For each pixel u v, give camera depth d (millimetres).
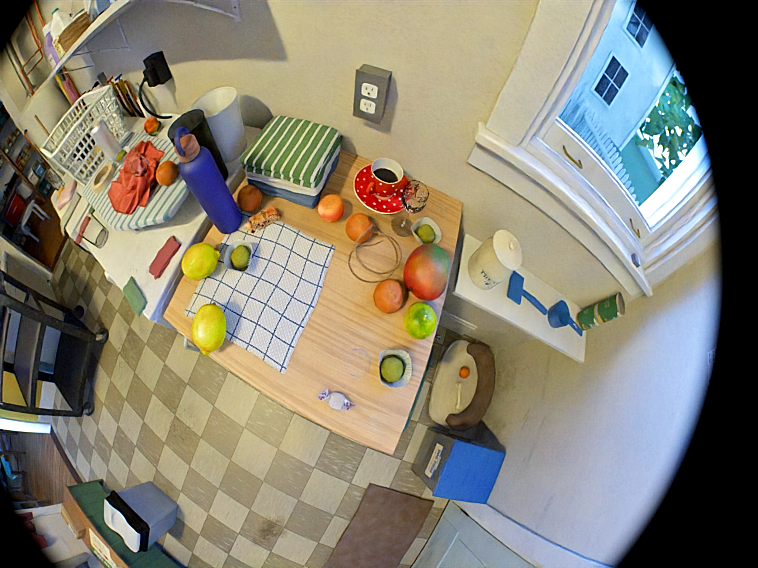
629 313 389
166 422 1128
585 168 329
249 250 541
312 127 561
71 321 1110
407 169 624
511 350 1175
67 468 745
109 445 980
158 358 1274
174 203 491
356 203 599
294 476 1078
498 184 500
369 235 529
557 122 318
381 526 950
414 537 900
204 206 455
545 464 531
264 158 522
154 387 1202
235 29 414
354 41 379
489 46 263
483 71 310
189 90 656
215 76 575
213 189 429
